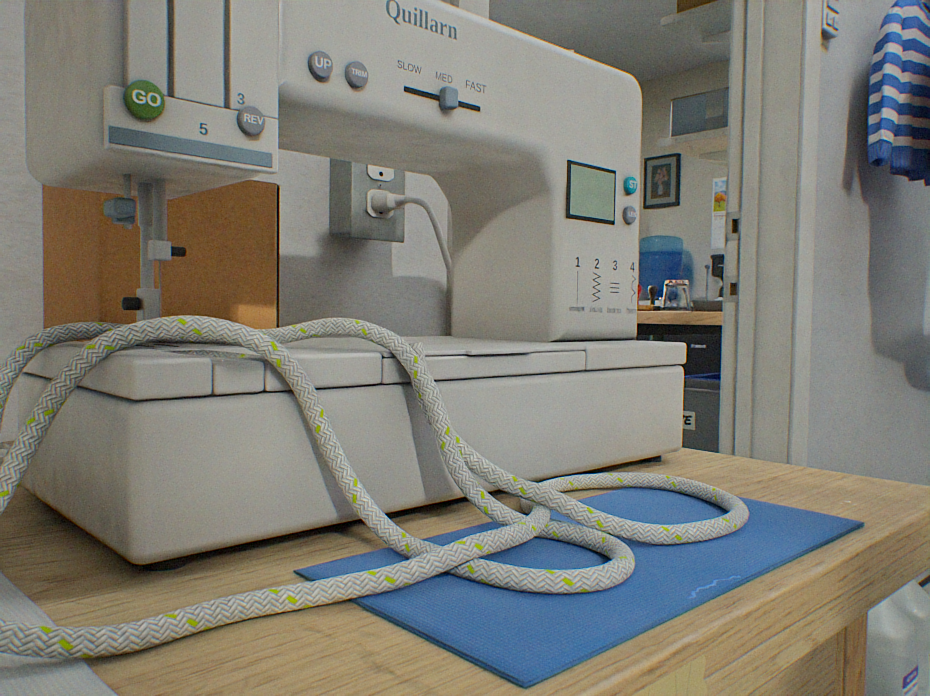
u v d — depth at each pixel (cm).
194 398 30.9
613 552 31.5
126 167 34.7
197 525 30.9
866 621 47.8
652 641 25.0
